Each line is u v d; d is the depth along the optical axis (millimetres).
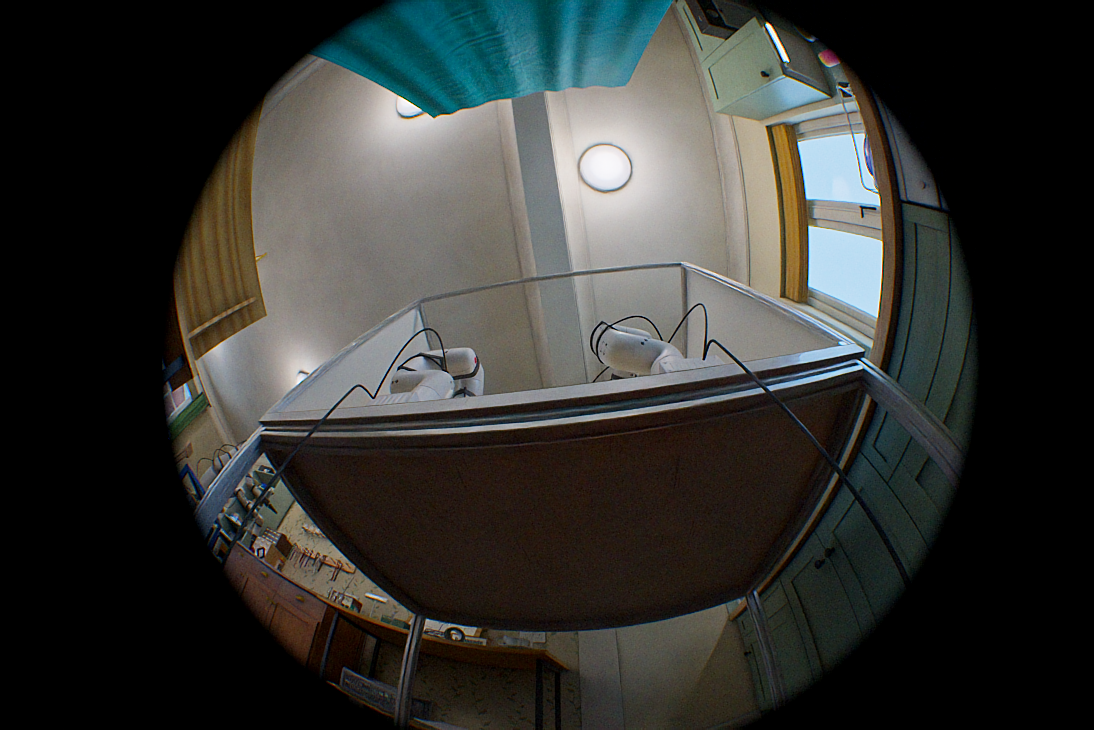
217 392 2402
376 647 901
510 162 1671
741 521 518
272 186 1453
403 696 366
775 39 416
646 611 728
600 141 1638
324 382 670
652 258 1983
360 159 1550
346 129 1398
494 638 1168
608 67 677
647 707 676
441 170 1677
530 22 378
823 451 172
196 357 303
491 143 1621
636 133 1607
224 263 358
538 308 2078
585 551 527
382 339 1003
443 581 616
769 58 527
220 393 2408
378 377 955
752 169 1458
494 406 381
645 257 1980
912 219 235
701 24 616
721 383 373
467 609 715
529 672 960
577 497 453
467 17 293
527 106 1336
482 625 715
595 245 1945
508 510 467
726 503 483
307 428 386
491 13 295
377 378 948
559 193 1587
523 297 2084
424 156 1617
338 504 492
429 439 357
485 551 529
